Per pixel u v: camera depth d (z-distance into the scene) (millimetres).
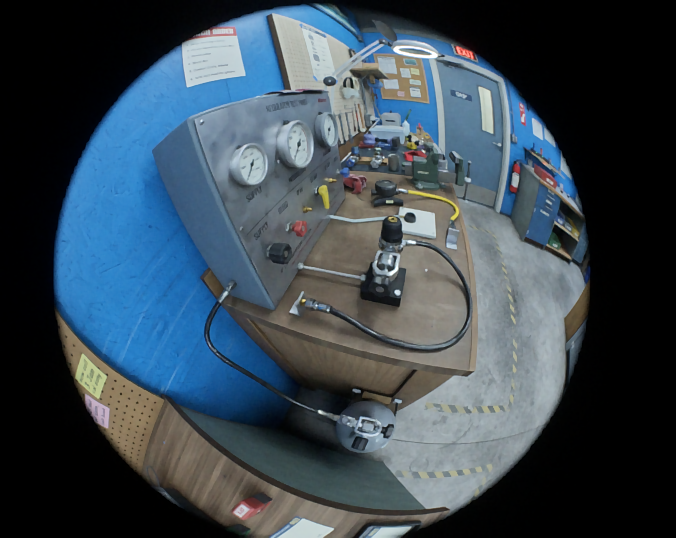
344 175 589
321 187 481
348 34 684
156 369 315
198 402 435
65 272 87
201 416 403
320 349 464
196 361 439
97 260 172
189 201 271
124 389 196
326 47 527
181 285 385
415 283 424
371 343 356
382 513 123
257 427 704
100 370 145
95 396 103
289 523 116
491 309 1186
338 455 723
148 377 288
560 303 859
